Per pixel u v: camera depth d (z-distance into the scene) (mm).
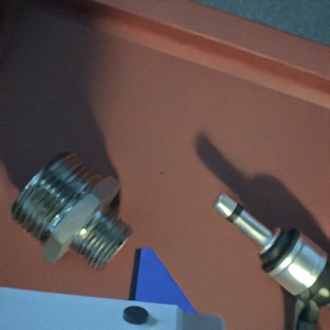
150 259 273
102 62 344
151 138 341
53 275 338
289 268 316
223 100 342
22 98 343
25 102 343
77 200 307
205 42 330
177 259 338
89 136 342
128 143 341
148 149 341
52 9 345
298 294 322
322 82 329
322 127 341
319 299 322
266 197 339
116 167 341
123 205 339
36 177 308
